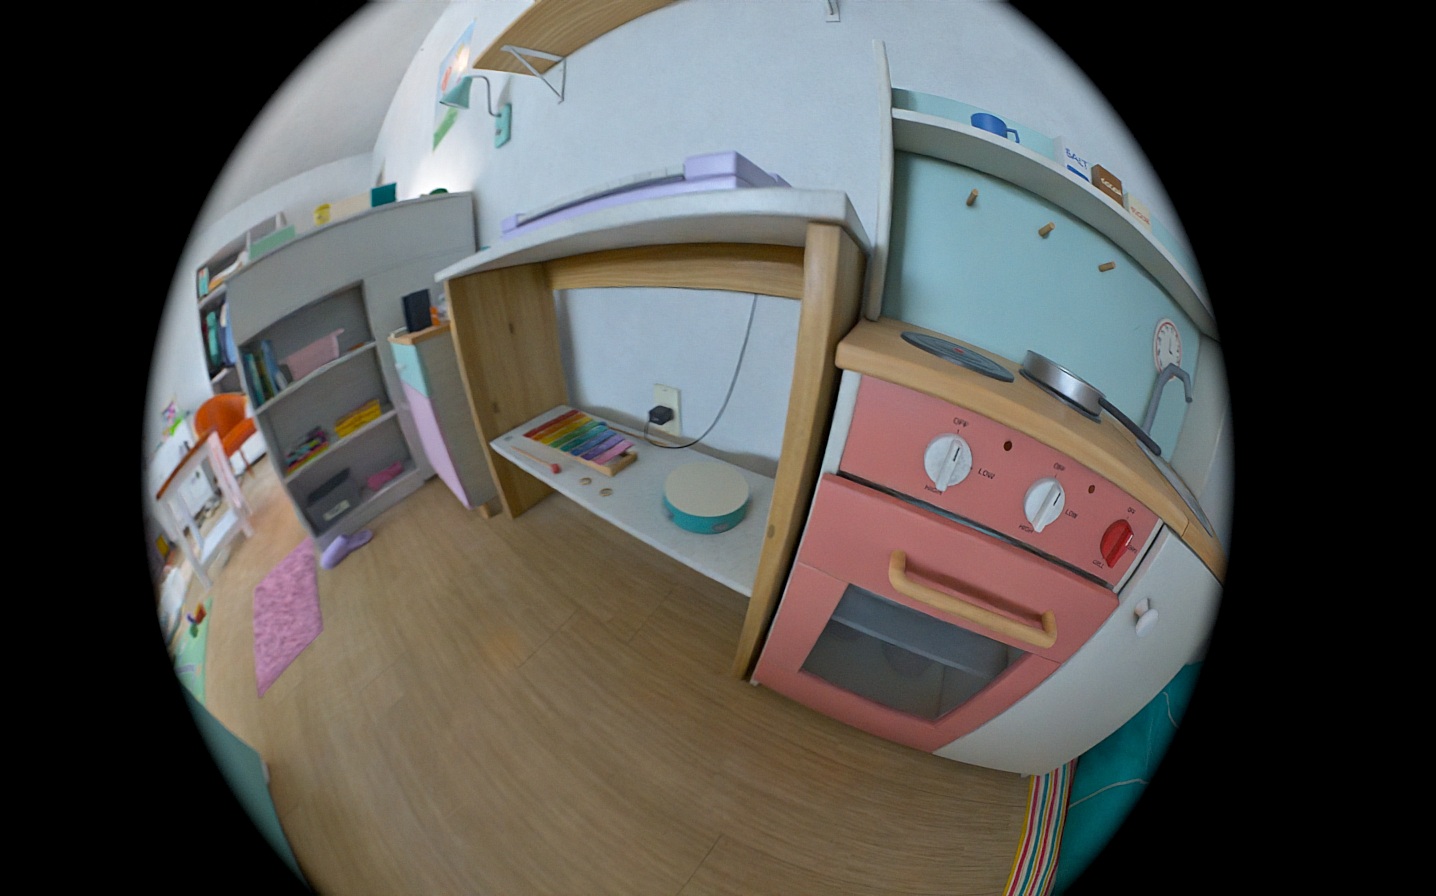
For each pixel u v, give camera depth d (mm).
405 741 351
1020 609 181
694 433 762
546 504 954
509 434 782
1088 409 151
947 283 319
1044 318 241
